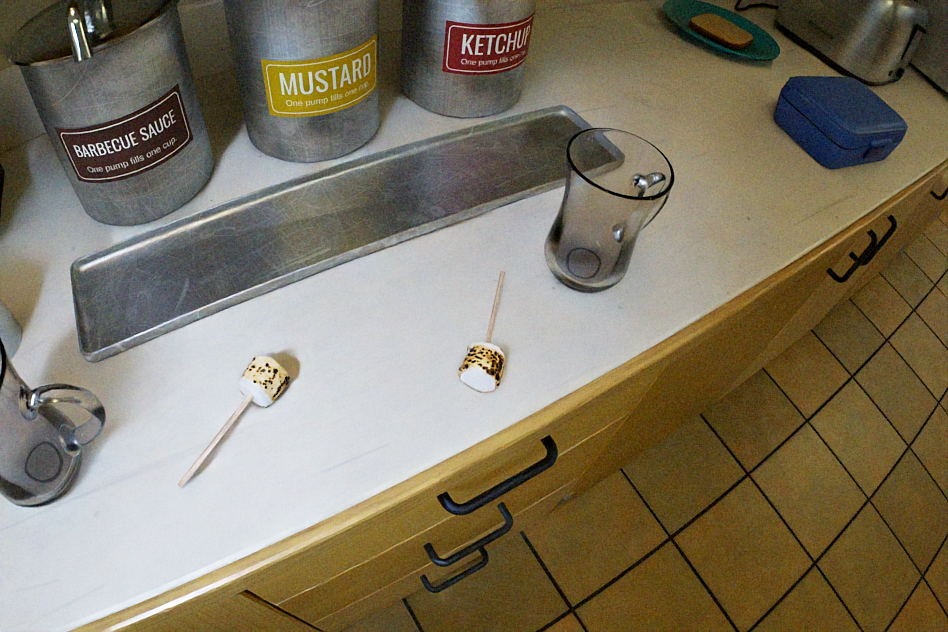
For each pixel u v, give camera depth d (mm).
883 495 1312
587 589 1145
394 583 809
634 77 711
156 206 460
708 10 904
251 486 343
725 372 1002
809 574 1175
